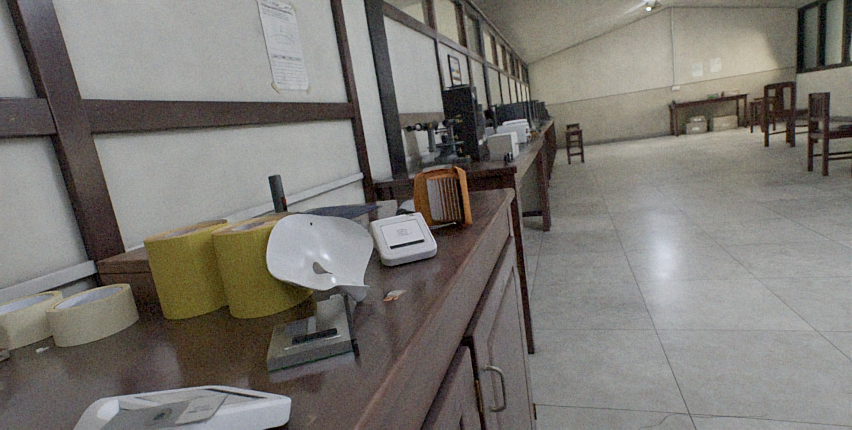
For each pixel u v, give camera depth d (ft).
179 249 1.945
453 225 3.009
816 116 14.645
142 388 1.408
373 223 2.482
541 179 12.639
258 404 1.010
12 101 2.387
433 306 1.713
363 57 6.755
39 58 2.518
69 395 1.442
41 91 2.538
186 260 1.960
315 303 1.932
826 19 29.129
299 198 4.855
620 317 7.163
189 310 1.991
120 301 1.977
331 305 1.774
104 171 2.888
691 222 11.606
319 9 5.694
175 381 1.419
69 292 2.632
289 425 1.100
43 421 1.309
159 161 3.283
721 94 32.864
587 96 36.577
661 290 7.901
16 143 2.447
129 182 3.045
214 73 3.878
